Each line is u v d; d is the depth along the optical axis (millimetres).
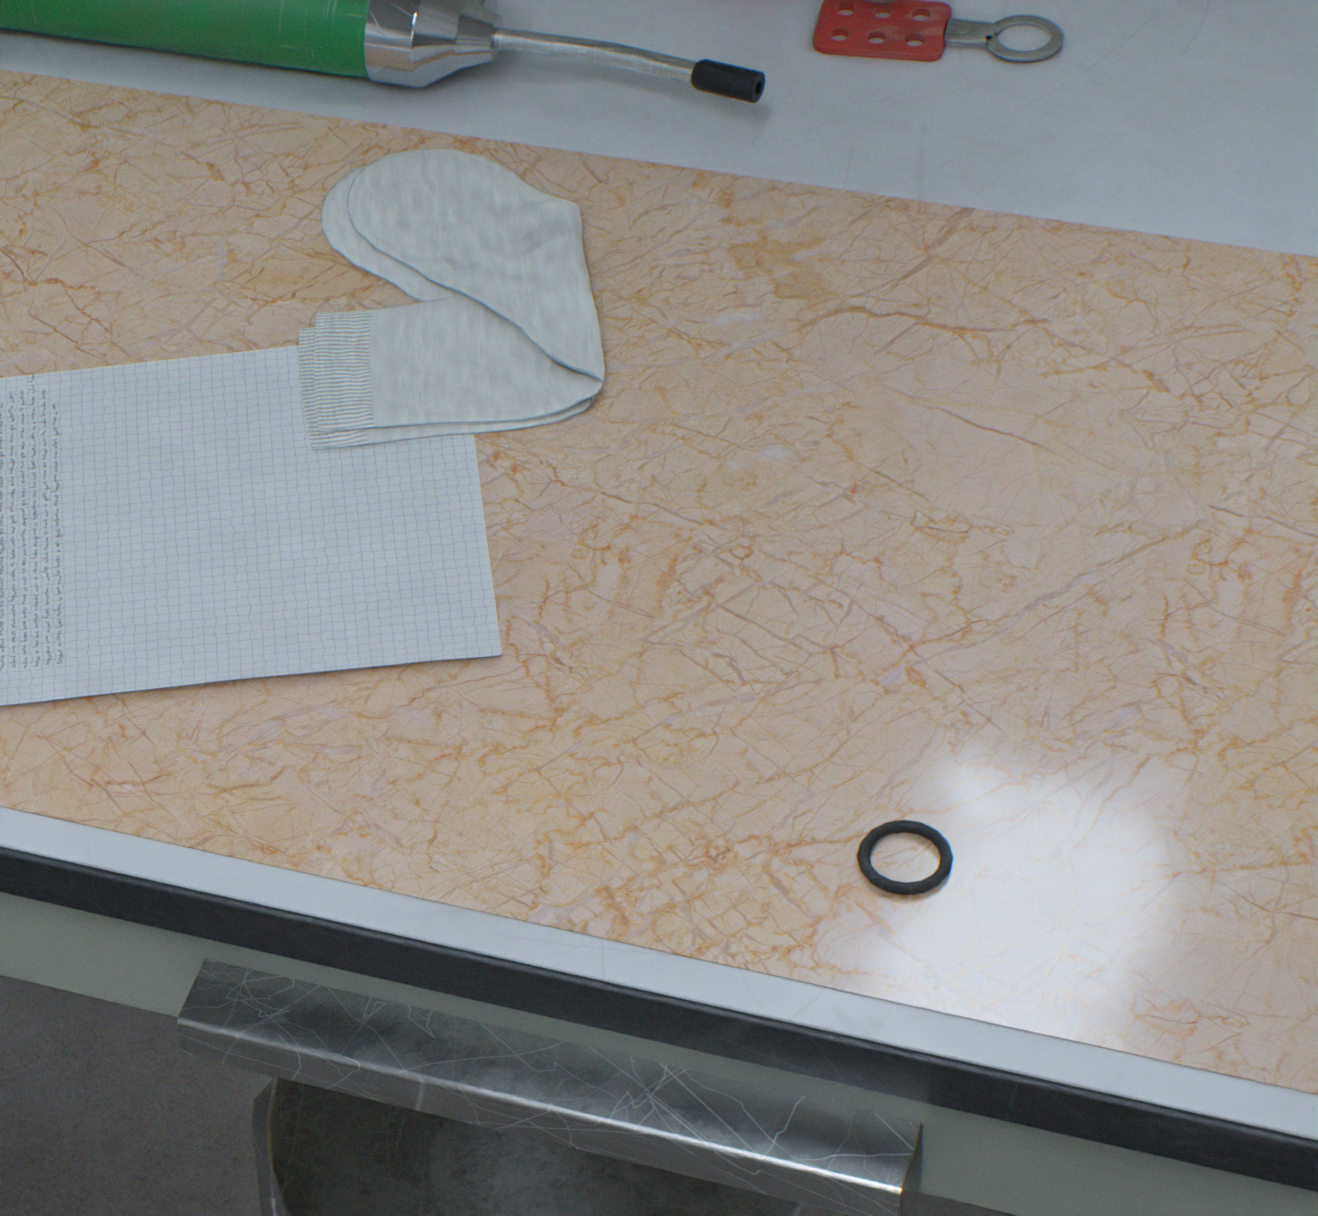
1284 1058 1271
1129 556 1437
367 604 1476
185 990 1467
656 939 1343
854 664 1419
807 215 1597
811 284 1567
